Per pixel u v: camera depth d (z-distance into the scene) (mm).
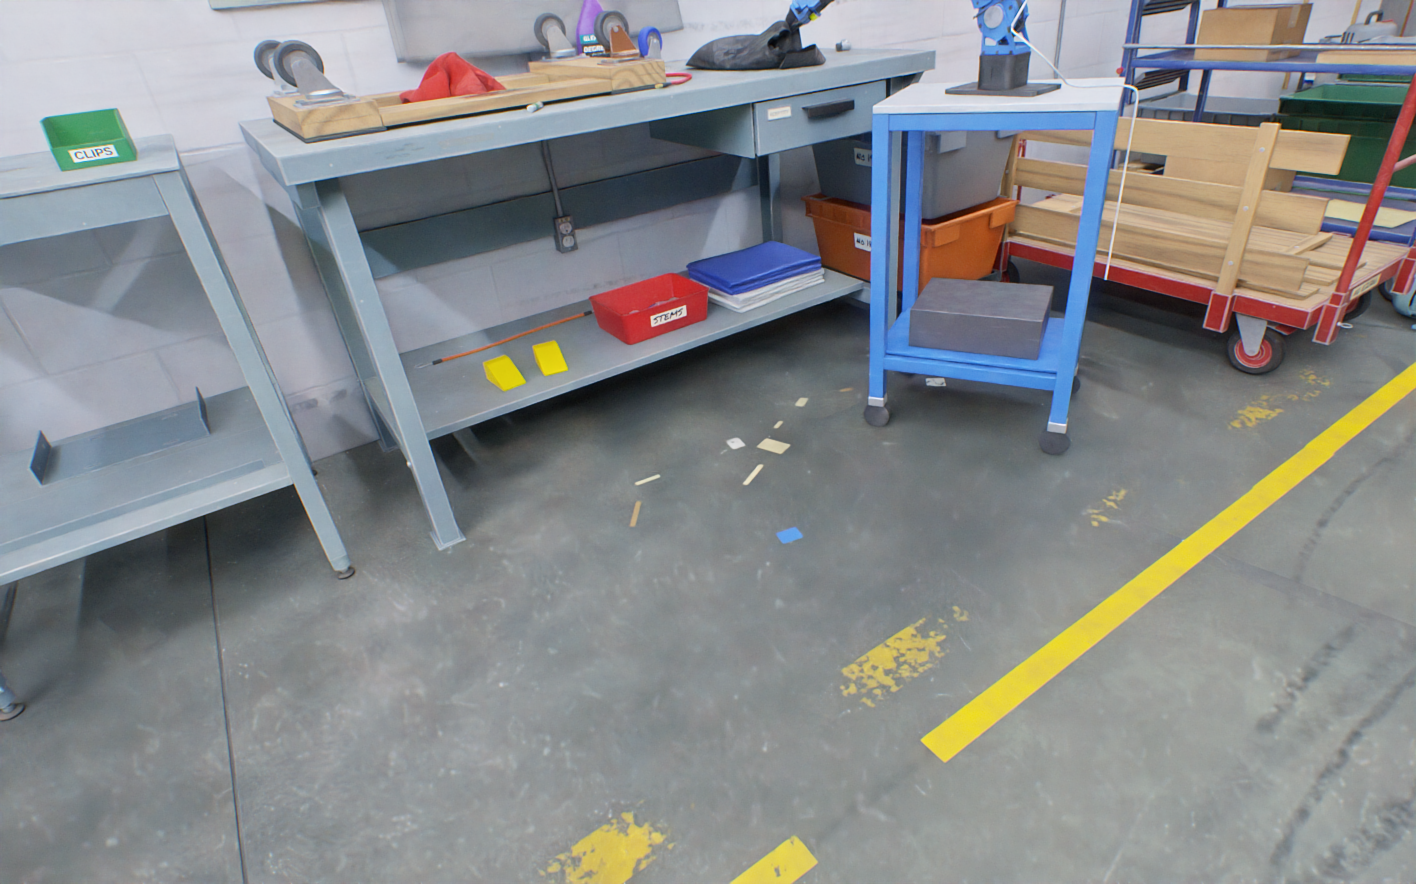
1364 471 1671
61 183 1129
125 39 1544
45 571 1734
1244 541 1507
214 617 1554
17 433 1685
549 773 1176
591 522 1732
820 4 1781
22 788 1229
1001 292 1893
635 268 2418
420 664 1395
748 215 2590
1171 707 1191
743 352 2469
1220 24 2685
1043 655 1299
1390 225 2428
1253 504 1602
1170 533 1545
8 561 1298
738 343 2534
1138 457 1784
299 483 1489
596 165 2214
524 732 1246
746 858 1038
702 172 2398
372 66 1805
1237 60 2674
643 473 1892
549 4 1903
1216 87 3991
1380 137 2892
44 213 1129
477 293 2157
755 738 1202
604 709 1274
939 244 2223
